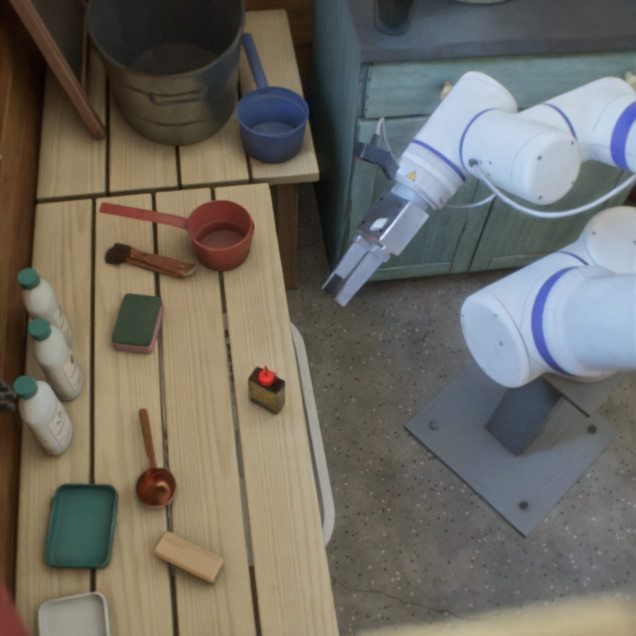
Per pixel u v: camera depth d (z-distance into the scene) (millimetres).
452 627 1508
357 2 1264
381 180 1523
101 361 1226
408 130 1403
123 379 1210
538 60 1297
